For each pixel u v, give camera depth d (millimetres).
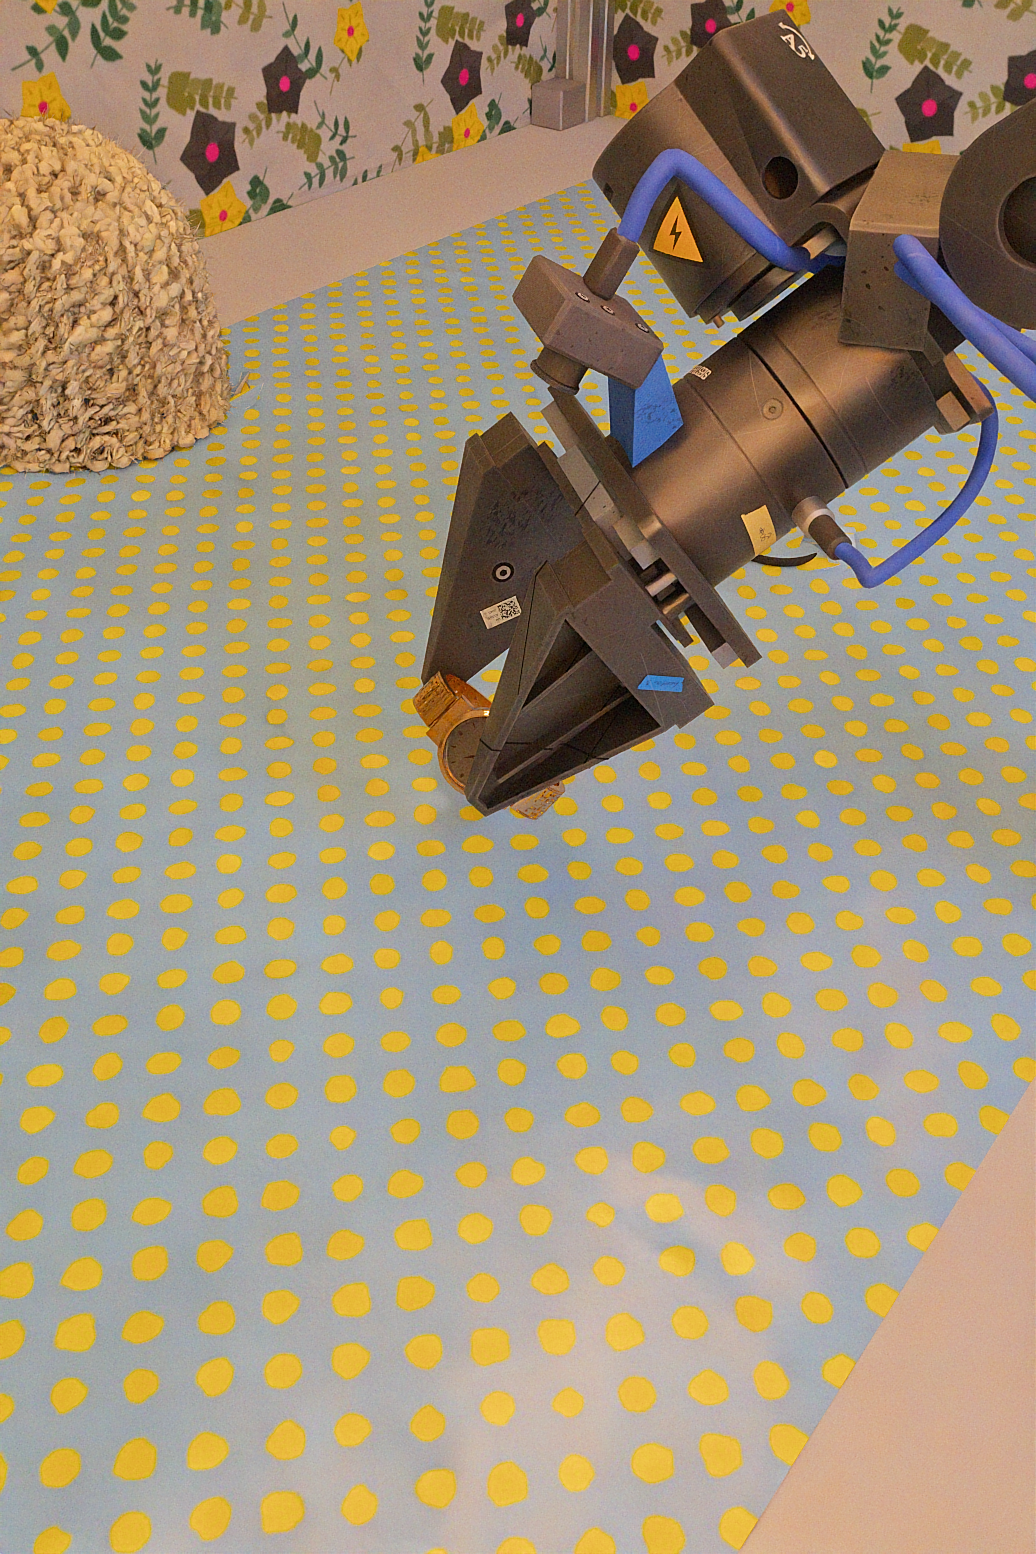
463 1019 492
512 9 1284
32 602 695
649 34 1330
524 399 884
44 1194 436
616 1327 404
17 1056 477
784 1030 491
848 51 1227
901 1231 430
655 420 442
